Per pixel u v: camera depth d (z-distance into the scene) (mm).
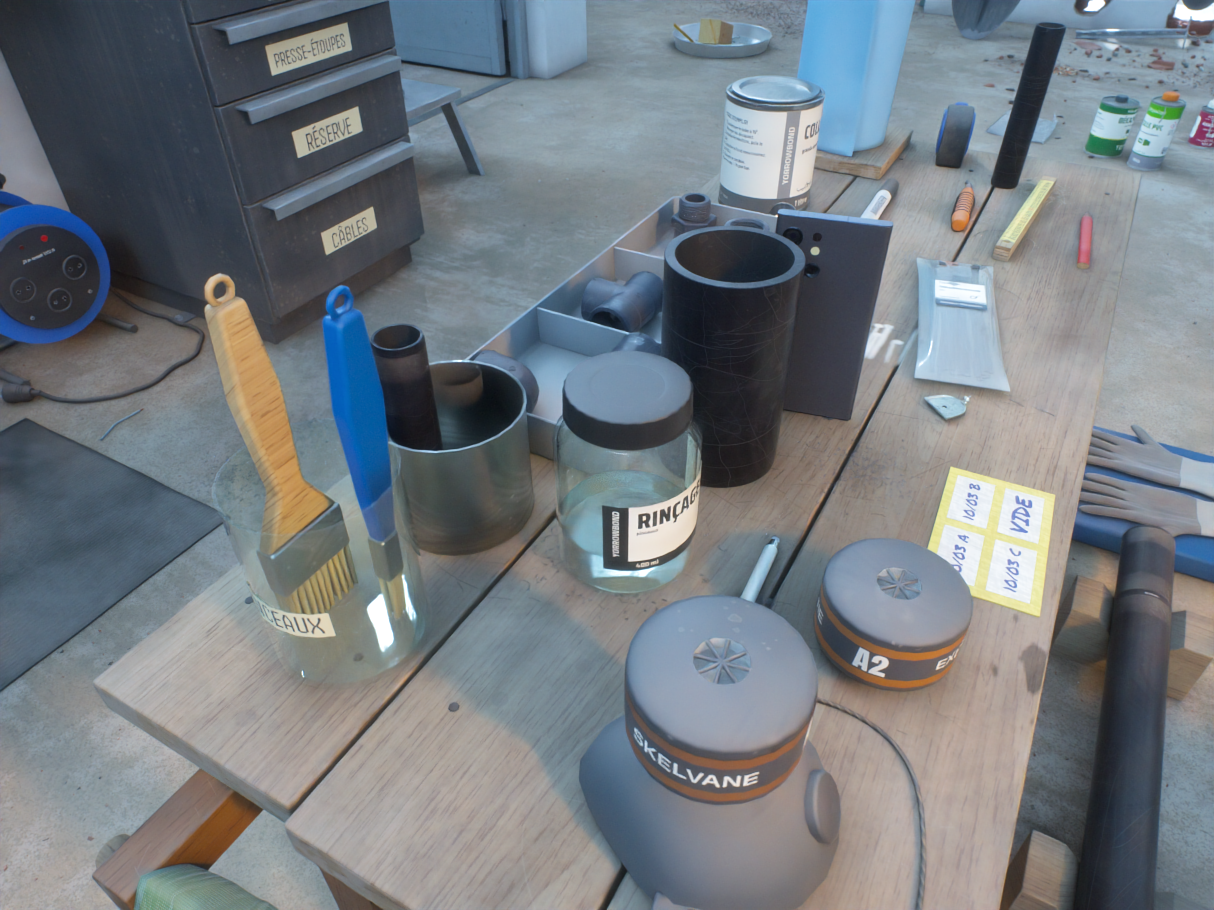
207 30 1360
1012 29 3836
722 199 995
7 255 1511
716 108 2961
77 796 979
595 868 397
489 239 2140
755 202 961
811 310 618
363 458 413
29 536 1308
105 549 1286
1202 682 1093
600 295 749
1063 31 924
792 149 922
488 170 2511
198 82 1406
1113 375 1646
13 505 1364
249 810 511
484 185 2420
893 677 449
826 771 392
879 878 393
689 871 362
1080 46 3587
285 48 1496
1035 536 565
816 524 577
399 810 420
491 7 3106
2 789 986
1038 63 944
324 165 1655
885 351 748
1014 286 841
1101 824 836
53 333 1646
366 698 470
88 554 1278
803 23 3948
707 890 362
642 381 480
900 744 447
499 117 2896
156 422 1543
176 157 1548
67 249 1600
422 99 2263
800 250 543
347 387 384
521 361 733
